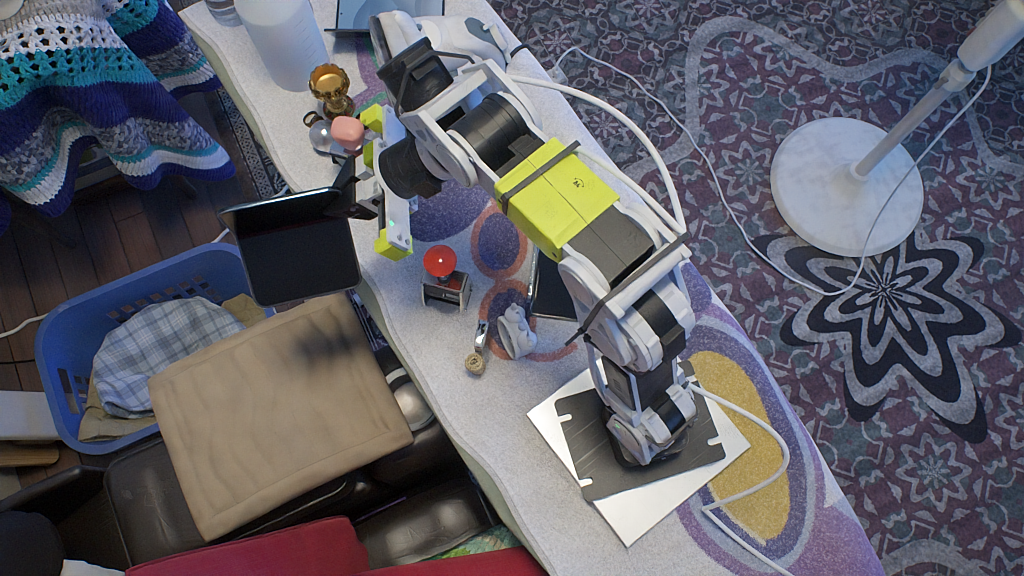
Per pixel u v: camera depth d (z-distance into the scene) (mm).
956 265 1954
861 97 2094
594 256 572
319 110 1061
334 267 832
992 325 1908
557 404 923
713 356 961
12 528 965
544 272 988
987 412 1844
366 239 1005
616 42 2137
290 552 950
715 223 1981
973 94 2101
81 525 1252
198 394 1072
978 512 1776
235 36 1094
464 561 976
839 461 1807
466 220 1016
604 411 894
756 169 2027
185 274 1724
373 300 985
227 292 1852
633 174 2019
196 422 1055
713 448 910
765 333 1896
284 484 1045
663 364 713
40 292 1914
